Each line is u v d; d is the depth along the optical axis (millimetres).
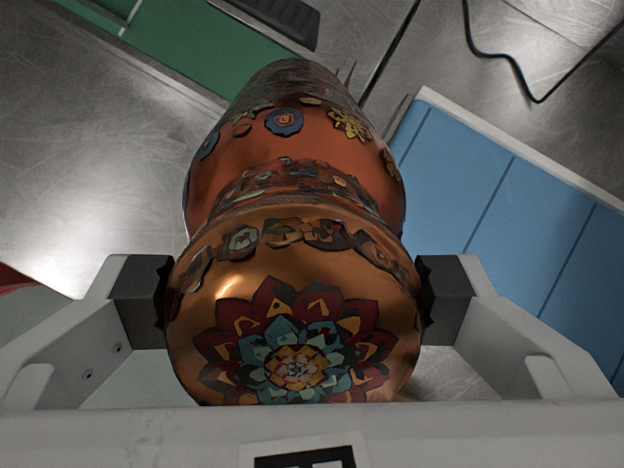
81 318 83
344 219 85
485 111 605
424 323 101
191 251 87
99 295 89
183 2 504
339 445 56
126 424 58
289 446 56
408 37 600
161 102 573
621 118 619
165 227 569
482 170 509
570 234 514
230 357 84
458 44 605
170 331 84
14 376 71
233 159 123
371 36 596
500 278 507
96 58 569
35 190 558
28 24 564
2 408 67
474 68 606
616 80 621
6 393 69
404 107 536
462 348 101
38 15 535
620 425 60
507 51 610
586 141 615
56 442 55
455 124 508
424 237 502
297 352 83
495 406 63
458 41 605
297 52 508
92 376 90
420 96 506
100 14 491
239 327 81
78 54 567
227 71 506
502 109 607
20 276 1206
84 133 565
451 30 605
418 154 504
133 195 567
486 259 506
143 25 500
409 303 84
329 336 82
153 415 60
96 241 562
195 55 504
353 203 95
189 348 85
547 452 57
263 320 80
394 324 85
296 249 77
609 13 543
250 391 89
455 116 507
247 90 184
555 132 612
